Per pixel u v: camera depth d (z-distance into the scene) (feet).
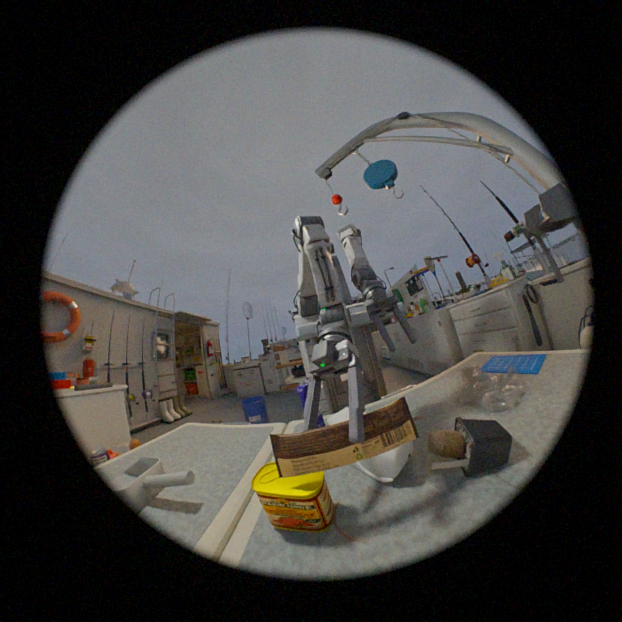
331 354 0.709
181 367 9.903
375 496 0.367
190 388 9.635
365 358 2.533
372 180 1.771
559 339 1.163
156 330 5.751
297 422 1.364
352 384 0.561
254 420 4.182
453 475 0.306
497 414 0.455
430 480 0.341
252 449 0.903
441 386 1.141
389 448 0.388
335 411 2.140
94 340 2.509
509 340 1.902
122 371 3.491
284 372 9.363
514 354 0.842
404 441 0.393
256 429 1.272
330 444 0.422
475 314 2.851
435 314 4.258
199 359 11.556
